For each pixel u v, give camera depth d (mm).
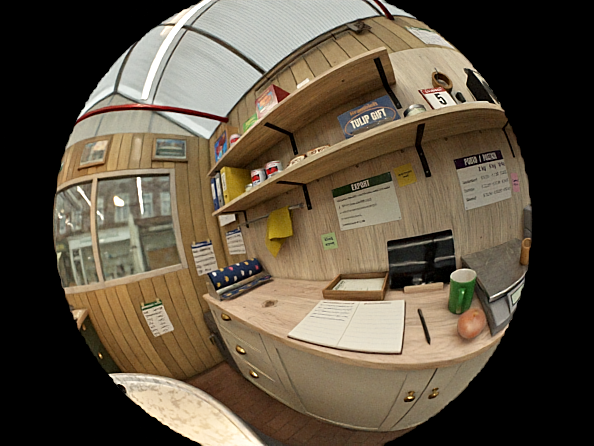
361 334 302
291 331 390
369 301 457
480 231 301
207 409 141
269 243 873
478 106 113
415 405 121
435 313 257
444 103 229
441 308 259
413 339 221
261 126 655
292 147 788
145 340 667
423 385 138
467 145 288
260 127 661
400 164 490
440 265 358
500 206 217
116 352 351
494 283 131
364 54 288
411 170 466
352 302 468
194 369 878
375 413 210
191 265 1205
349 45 467
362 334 301
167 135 1133
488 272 179
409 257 440
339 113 601
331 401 330
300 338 353
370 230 604
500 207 217
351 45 460
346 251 682
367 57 294
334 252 721
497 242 235
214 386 755
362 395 253
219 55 700
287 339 370
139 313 726
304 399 429
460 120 216
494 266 172
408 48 281
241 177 954
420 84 336
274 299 668
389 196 536
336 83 440
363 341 276
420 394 131
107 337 354
